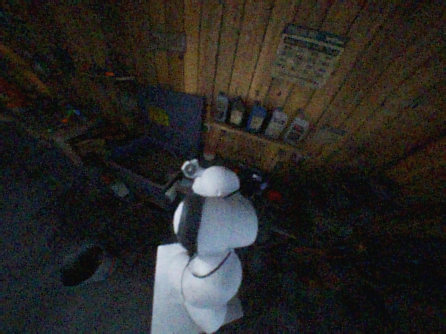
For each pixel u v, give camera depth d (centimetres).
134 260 101.8
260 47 61.1
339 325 85.0
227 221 20.1
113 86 114.5
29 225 97.6
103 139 122.1
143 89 97.3
